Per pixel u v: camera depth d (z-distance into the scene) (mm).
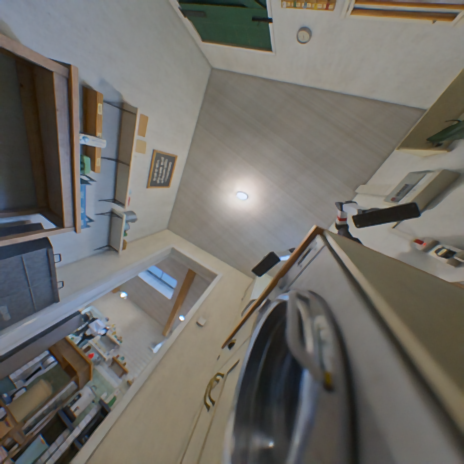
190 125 2209
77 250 1728
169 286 4409
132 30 1187
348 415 172
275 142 1941
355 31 993
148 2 1183
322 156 1787
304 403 190
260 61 1572
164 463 856
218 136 2209
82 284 1571
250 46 1460
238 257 2617
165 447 902
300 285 489
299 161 1892
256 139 2020
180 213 2873
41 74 861
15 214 1110
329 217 1922
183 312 3973
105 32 1076
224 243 2656
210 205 2567
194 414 1052
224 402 534
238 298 2109
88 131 1242
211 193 2499
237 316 1662
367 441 152
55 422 2620
